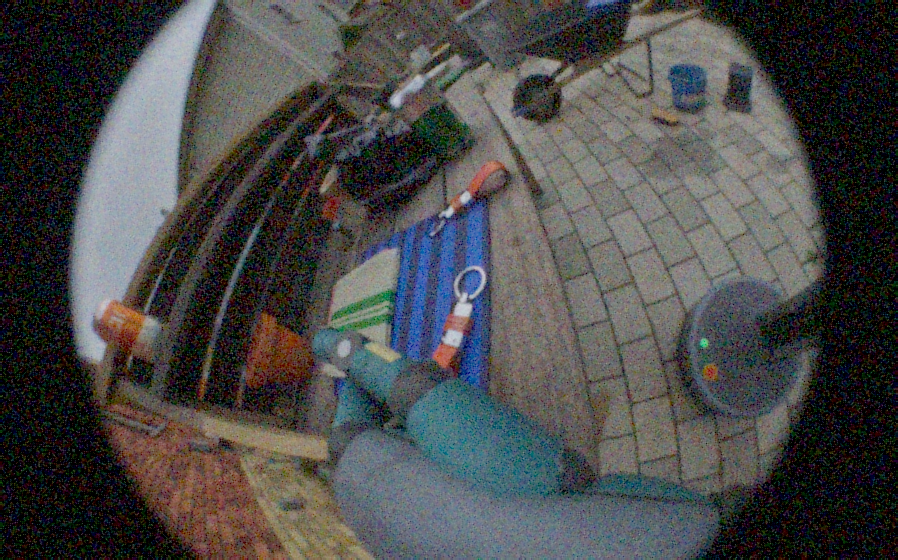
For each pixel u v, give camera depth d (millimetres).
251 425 209
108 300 113
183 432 1453
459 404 52
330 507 1079
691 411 489
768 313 277
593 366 811
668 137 855
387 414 107
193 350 271
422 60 637
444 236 255
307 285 1348
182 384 232
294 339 348
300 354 341
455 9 2401
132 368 160
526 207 201
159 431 1062
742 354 334
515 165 232
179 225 284
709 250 619
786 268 342
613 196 1003
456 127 275
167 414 145
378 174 326
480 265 207
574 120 1348
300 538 633
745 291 374
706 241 635
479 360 170
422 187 342
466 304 188
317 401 308
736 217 545
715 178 639
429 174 329
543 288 163
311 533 708
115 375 119
